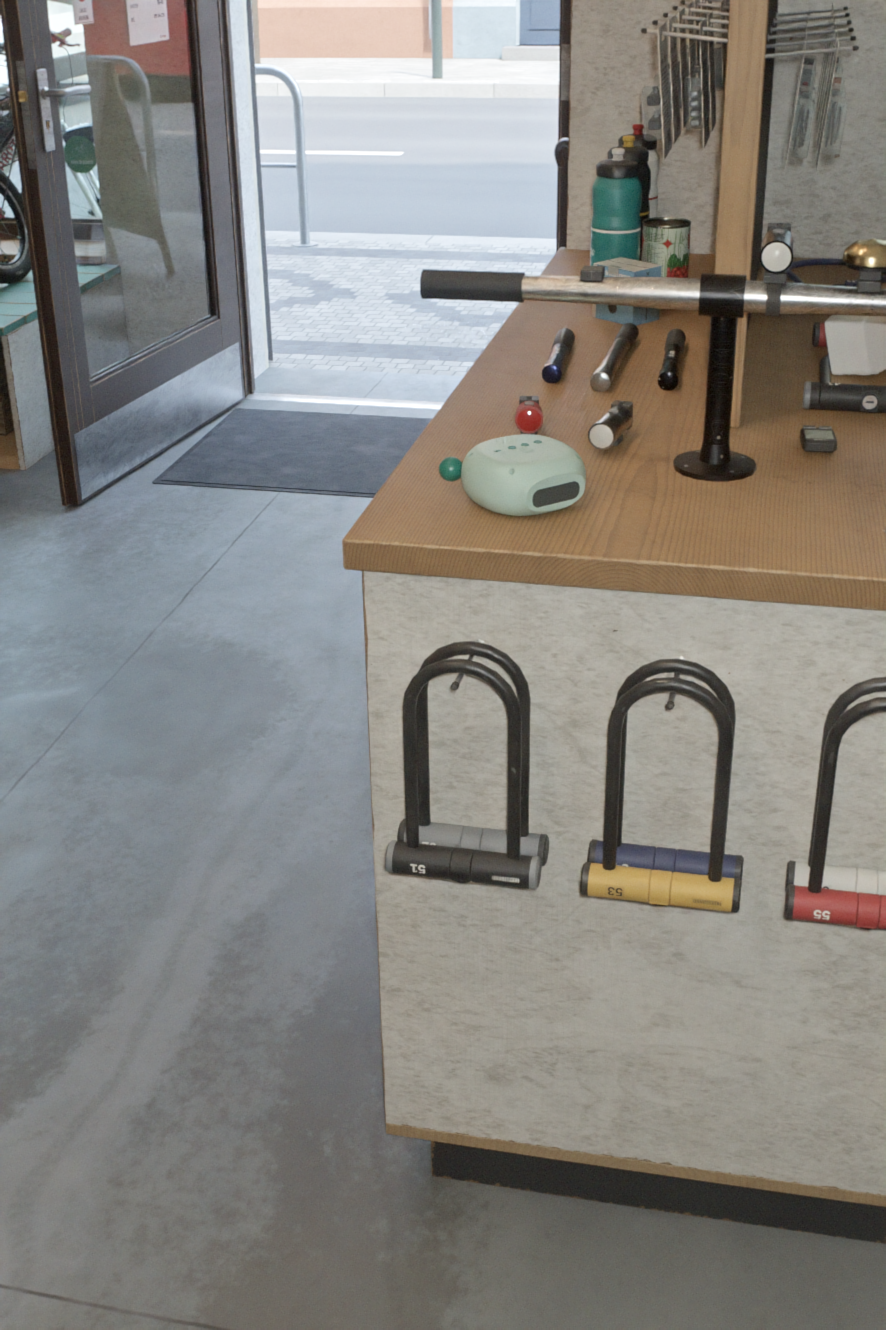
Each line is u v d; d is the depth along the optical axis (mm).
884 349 1952
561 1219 1853
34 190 3688
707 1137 1752
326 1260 1802
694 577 1431
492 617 1514
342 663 3214
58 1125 2009
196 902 2457
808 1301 1734
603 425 1692
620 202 2242
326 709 3034
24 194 3683
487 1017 1744
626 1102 1755
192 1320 1725
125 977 2287
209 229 4526
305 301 6107
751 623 1455
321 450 4435
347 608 3462
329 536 3852
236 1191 1902
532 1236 1830
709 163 2584
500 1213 1863
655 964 1658
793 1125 1717
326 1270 1788
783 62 2486
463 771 1602
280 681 3145
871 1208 1785
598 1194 1871
